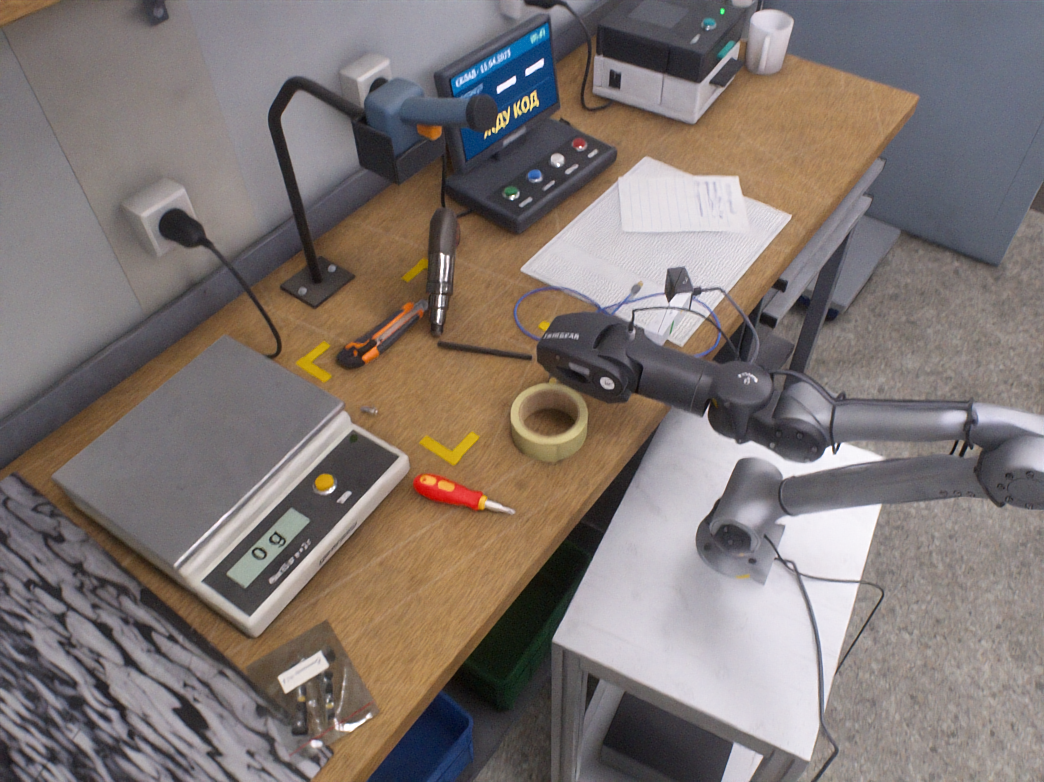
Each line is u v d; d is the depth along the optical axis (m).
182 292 1.297
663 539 1.212
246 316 1.334
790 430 0.939
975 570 2.009
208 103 1.185
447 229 1.289
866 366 2.422
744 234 1.427
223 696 0.947
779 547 1.199
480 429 1.181
